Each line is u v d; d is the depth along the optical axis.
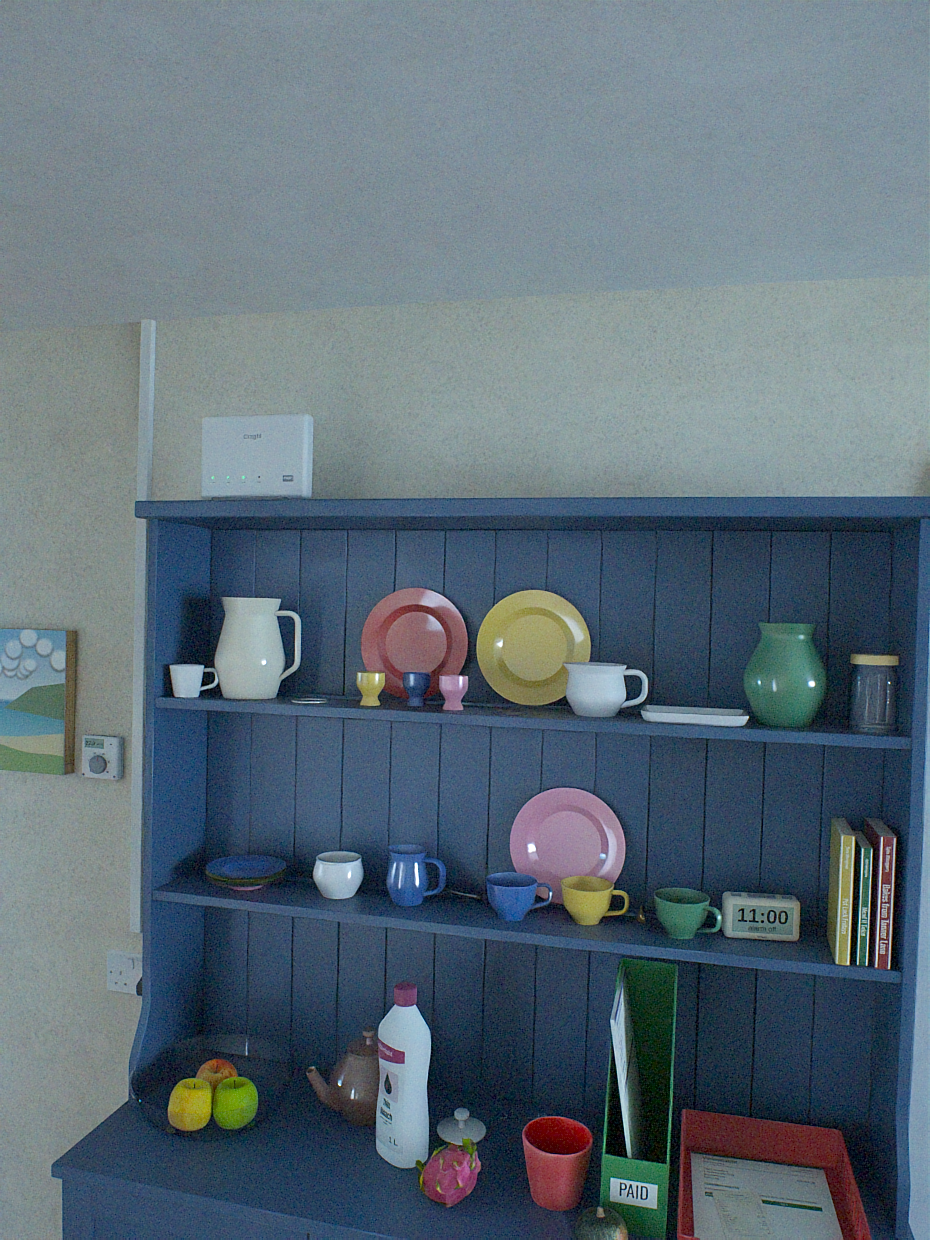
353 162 1.171
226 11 0.870
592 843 1.599
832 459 1.534
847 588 1.500
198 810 1.768
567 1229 1.294
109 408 1.876
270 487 1.575
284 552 1.747
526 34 0.897
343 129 1.089
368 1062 1.549
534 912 1.557
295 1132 1.523
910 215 1.274
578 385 1.638
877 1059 1.458
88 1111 1.909
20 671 1.894
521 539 1.633
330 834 1.730
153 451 1.851
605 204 1.274
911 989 1.312
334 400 1.753
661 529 1.567
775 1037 1.535
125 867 1.878
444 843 1.675
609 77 0.967
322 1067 1.740
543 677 1.612
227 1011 1.788
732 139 1.087
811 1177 1.418
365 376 1.737
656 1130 1.520
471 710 1.536
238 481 1.590
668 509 1.361
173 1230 1.370
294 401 1.774
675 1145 1.511
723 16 0.859
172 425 1.840
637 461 1.614
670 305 1.597
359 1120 1.537
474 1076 1.666
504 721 1.461
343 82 0.989
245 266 1.542
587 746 1.609
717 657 1.553
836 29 0.872
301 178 1.218
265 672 1.615
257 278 1.598
